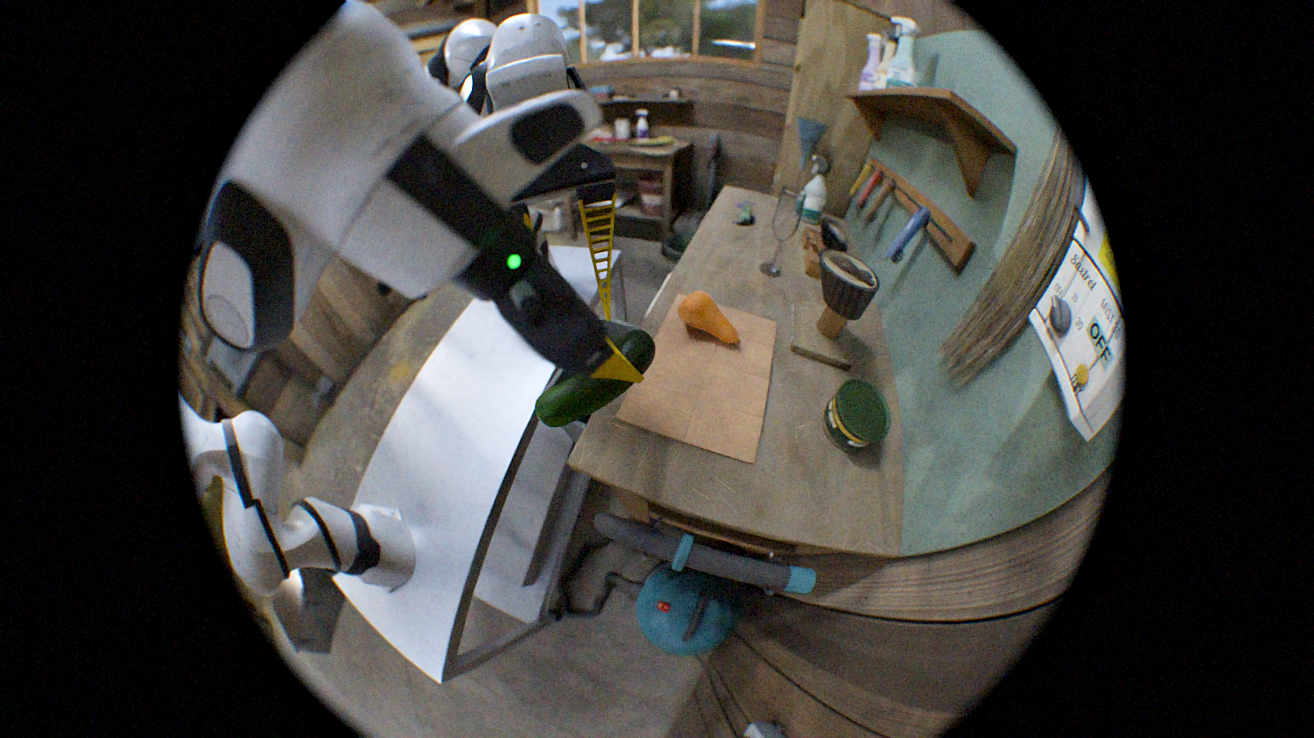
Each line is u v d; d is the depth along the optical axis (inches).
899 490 12.54
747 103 54.06
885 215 22.00
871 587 11.19
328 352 46.77
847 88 20.80
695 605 22.73
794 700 8.91
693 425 15.71
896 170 18.63
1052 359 2.34
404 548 12.30
